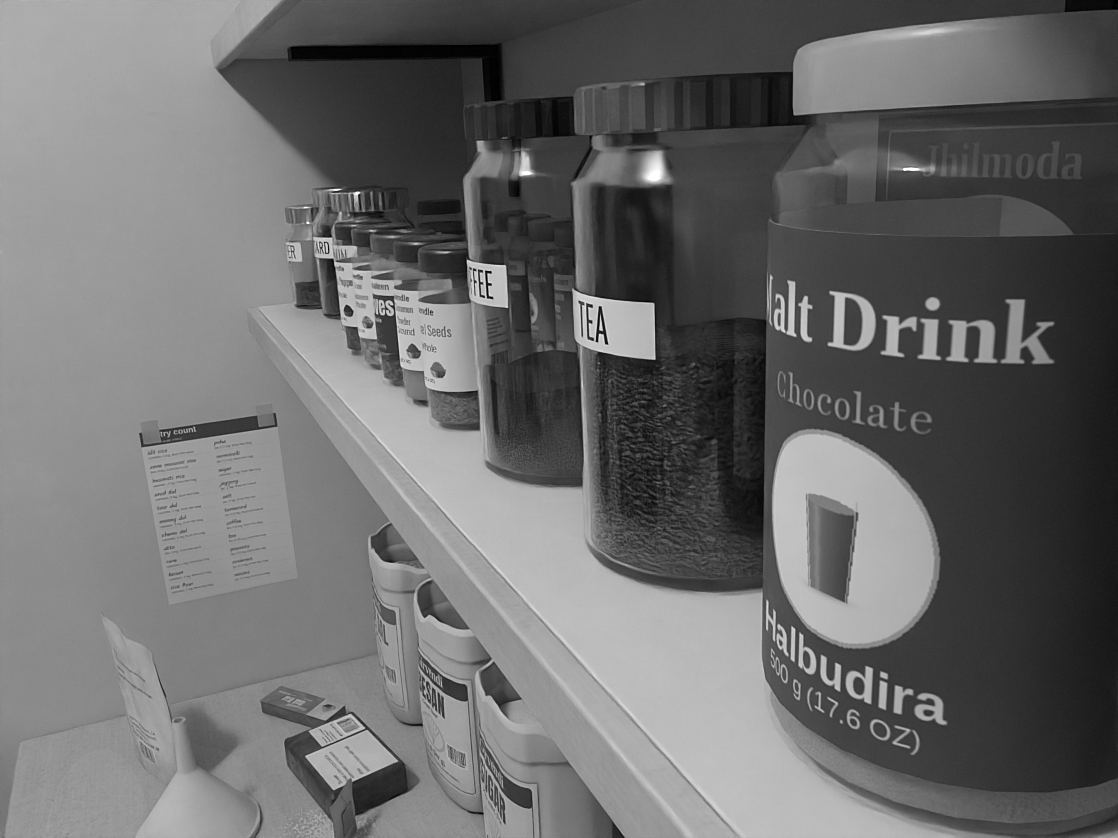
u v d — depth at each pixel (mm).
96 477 1059
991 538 208
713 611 347
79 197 988
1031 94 188
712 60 649
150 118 996
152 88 990
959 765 225
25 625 1066
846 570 229
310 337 889
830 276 216
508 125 436
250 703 1142
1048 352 195
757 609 347
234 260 1062
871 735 235
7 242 972
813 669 245
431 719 948
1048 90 187
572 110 427
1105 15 182
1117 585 210
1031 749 220
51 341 1009
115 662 1011
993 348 197
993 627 213
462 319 555
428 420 604
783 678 259
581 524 431
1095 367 195
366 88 1074
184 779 898
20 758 1057
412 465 521
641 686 303
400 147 1105
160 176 1013
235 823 907
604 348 352
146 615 1116
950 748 225
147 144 1001
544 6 722
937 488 210
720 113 314
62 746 1076
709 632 333
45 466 1036
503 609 357
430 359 569
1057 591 209
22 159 960
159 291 1039
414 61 1088
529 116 429
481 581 380
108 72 971
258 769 1019
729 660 315
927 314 201
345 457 617
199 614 1141
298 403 1128
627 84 322
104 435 1052
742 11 611
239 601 1157
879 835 234
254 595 1162
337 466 1165
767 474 261
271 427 1122
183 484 1097
